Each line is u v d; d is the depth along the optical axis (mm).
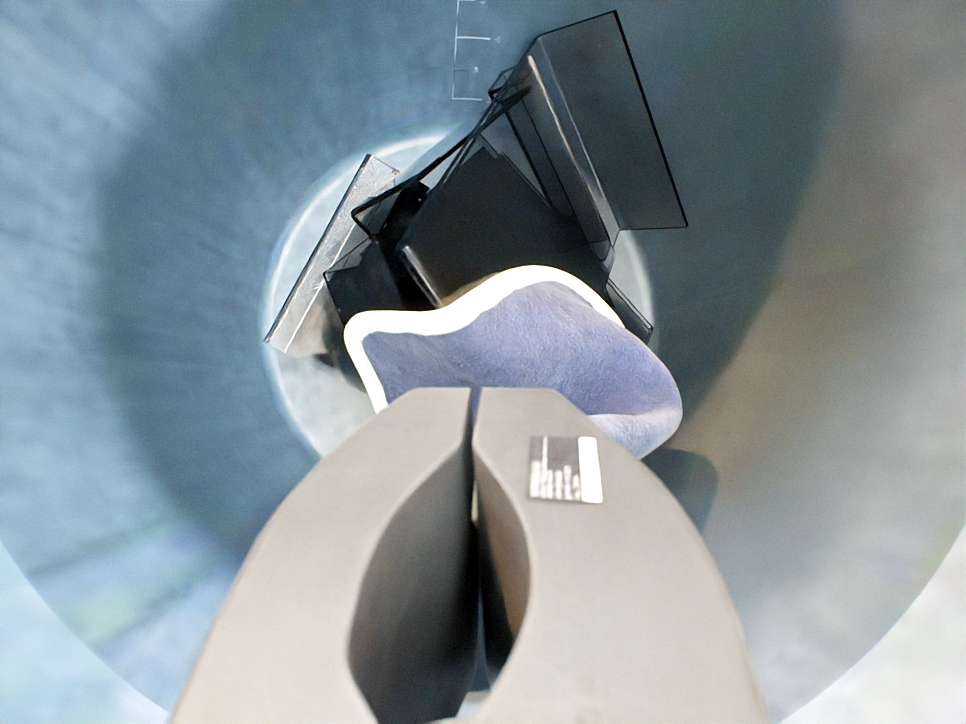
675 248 333
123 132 216
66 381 193
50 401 184
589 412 246
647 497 92
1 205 176
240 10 229
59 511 169
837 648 169
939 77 187
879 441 203
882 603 170
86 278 210
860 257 226
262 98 271
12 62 170
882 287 217
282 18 245
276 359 348
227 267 305
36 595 148
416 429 113
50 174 191
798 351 252
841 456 214
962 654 149
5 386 170
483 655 219
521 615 100
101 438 199
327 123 315
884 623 165
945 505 173
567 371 232
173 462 229
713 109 267
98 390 206
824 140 230
